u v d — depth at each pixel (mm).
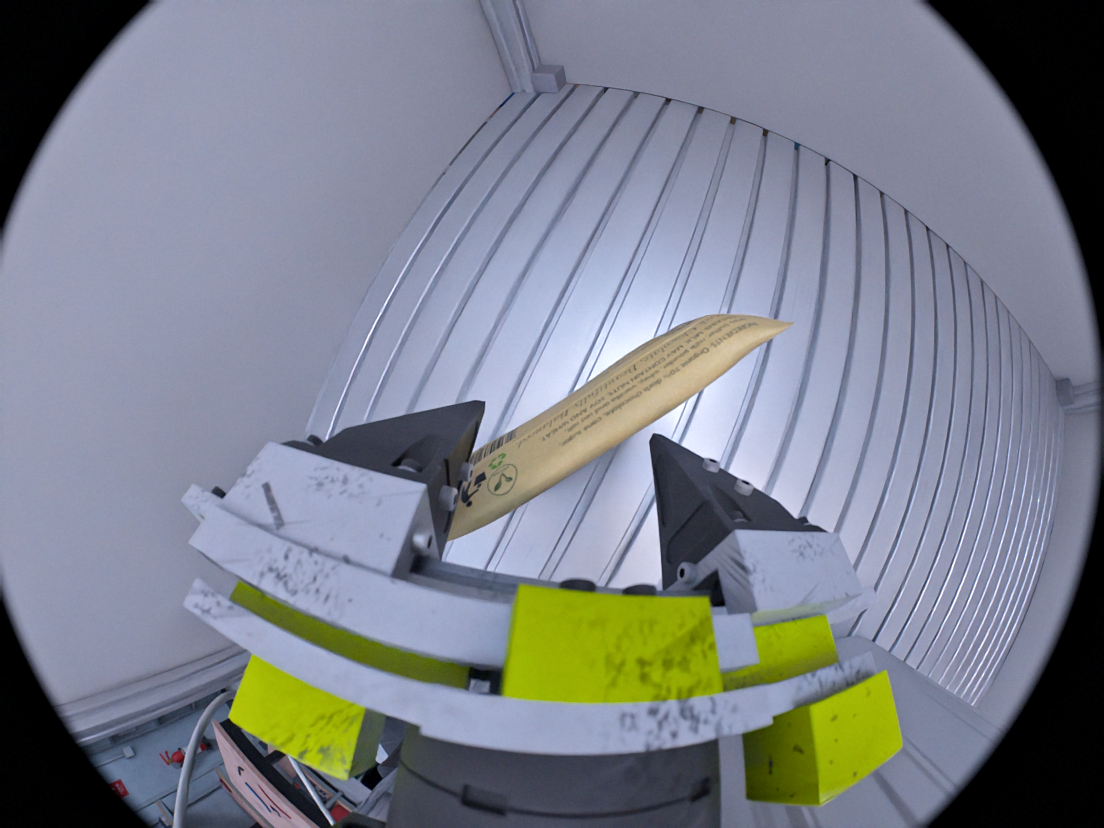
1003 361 137
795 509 218
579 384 285
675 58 223
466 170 335
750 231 254
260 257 202
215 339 192
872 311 212
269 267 215
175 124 70
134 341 118
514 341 290
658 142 285
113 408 111
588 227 289
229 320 199
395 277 333
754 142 258
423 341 312
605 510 256
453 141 325
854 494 204
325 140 191
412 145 279
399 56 183
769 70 173
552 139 315
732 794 104
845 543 199
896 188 187
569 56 276
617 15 189
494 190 331
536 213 303
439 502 75
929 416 186
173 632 172
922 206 172
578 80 317
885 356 207
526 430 128
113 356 103
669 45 207
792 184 254
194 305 161
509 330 293
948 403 175
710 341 95
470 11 191
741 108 248
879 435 202
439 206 335
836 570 53
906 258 200
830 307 226
